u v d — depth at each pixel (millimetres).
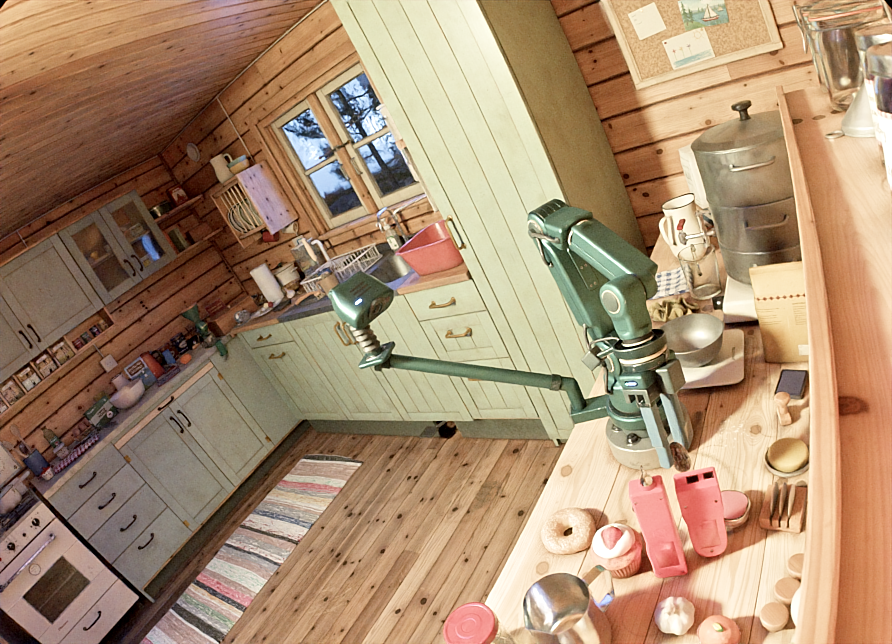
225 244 3528
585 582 607
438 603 1777
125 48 1369
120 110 1921
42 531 2129
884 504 129
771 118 829
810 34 420
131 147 2642
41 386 2628
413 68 1450
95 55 1276
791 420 761
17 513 2132
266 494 3001
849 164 324
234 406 3035
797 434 732
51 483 2217
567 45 1656
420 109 1530
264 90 2490
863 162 316
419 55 1413
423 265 1988
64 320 2530
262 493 3033
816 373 172
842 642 106
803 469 667
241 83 2532
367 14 1397
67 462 2315
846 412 164
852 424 159
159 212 3064
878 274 214
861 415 159
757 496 683
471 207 1671
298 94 2410
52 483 2208
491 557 1856
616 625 628
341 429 3199
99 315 2806
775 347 865
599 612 589
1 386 2369
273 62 2349
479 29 1277
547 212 739
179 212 3383
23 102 1230
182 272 3387
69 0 901
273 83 2434
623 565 654
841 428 160
